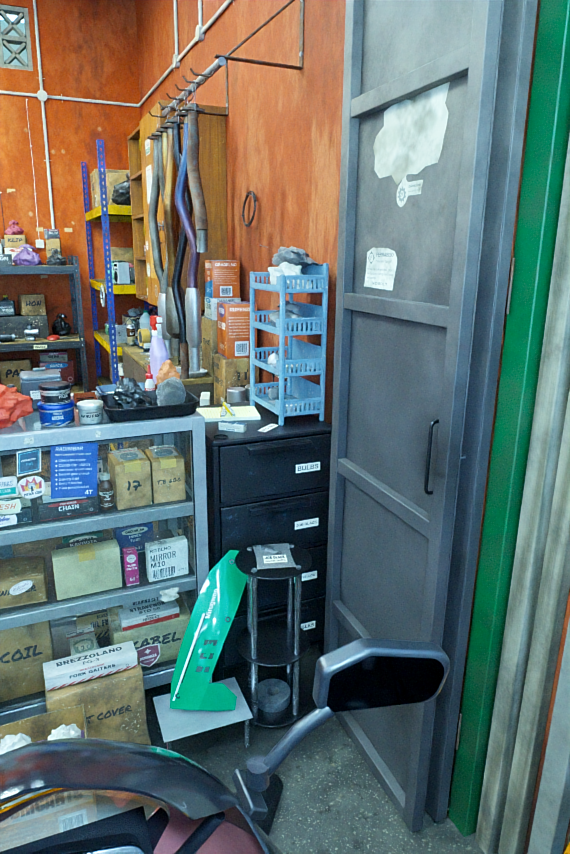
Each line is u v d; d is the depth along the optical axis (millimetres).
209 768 1746
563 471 1174
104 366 4899
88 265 4617
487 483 1428
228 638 2035
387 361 1493
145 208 3184
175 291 2521
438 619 1363
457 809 1555
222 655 2048
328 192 1991
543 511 1229
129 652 1772
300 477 1984
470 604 1395
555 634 1249
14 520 1631
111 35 4303
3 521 1619
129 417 1702
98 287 3854
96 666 1718
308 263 2006
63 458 1641
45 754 410
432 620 1358
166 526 2291
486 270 1196
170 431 1741
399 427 1469
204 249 2183
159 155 2606
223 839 696
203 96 3093
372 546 1656
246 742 1815
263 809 541
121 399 1795
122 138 4511
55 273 4142
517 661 1326
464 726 1493
